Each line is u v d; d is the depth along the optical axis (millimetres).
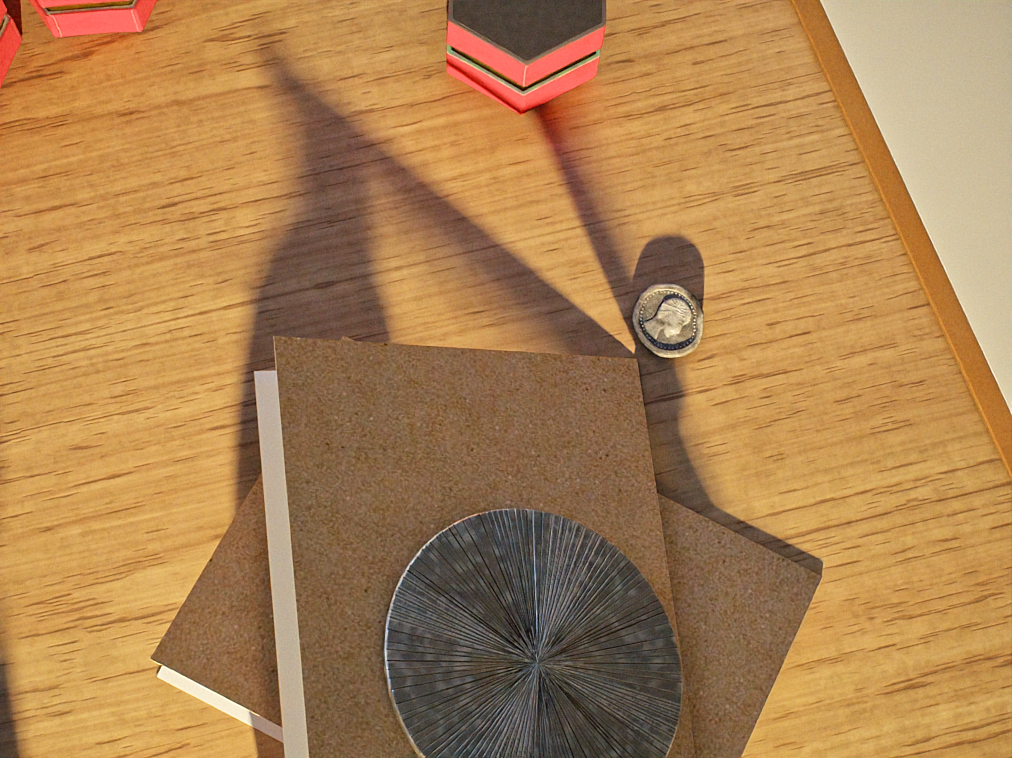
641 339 731
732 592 710
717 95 754
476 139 748
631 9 761
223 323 731
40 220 737
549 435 706
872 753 706
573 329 734
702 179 747
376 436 679
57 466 718
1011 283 738
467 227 741
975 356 733
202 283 734
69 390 724
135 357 727
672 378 731
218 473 720
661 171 748
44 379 725
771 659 703
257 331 731
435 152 747
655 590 700
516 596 675
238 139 746
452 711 651
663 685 685
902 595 717
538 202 744
